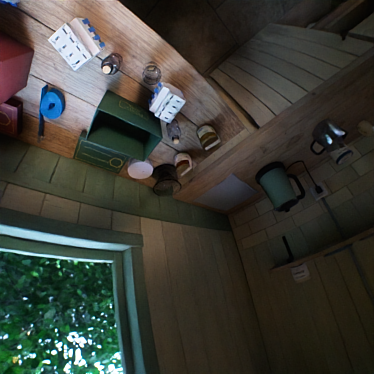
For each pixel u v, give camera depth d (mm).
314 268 661
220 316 597
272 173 678
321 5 500
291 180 897
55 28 175
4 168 287
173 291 518
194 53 860
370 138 557
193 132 508
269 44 600
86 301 968
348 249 543
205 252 780
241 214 1110
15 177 302
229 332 572
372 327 362
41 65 219
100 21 193
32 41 176
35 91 258
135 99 368
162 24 665
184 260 647
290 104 471
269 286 811
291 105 451
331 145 464
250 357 552
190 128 492
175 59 298
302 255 734
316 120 484
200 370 374
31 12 139
